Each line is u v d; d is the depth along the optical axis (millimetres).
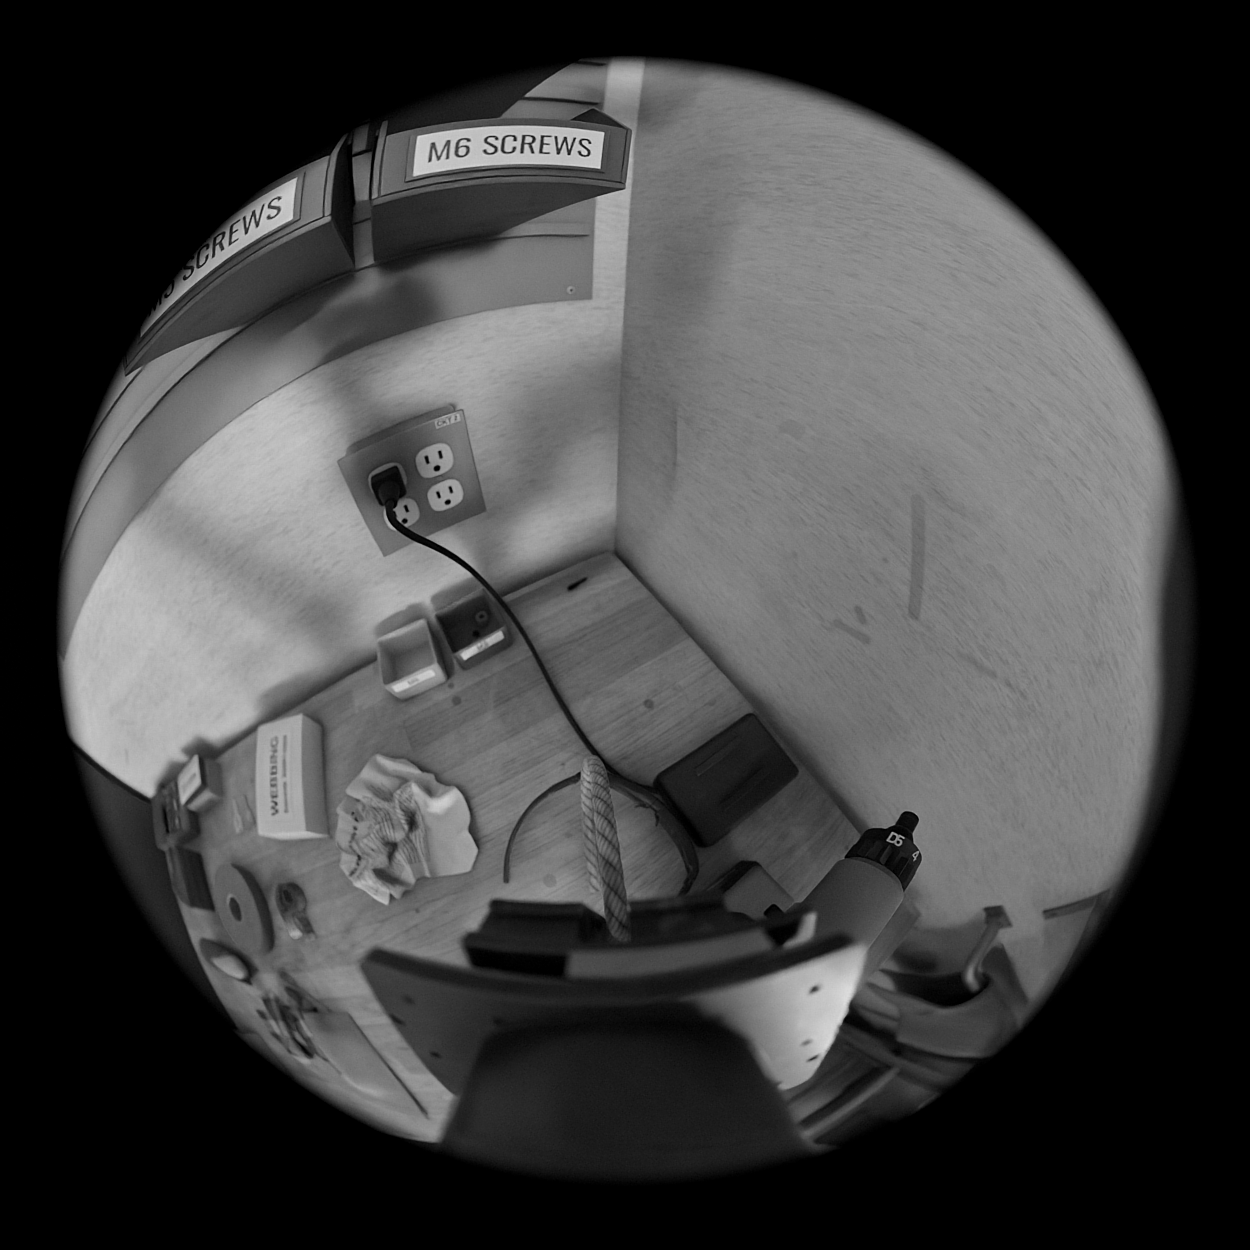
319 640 340
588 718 383
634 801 328
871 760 284
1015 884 117
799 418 210
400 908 231
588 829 296
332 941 176
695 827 285
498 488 375
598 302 260
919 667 209
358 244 91
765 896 223
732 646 420
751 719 350
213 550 173
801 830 311
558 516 461
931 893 228
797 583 291
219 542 175
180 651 174
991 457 107
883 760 269
